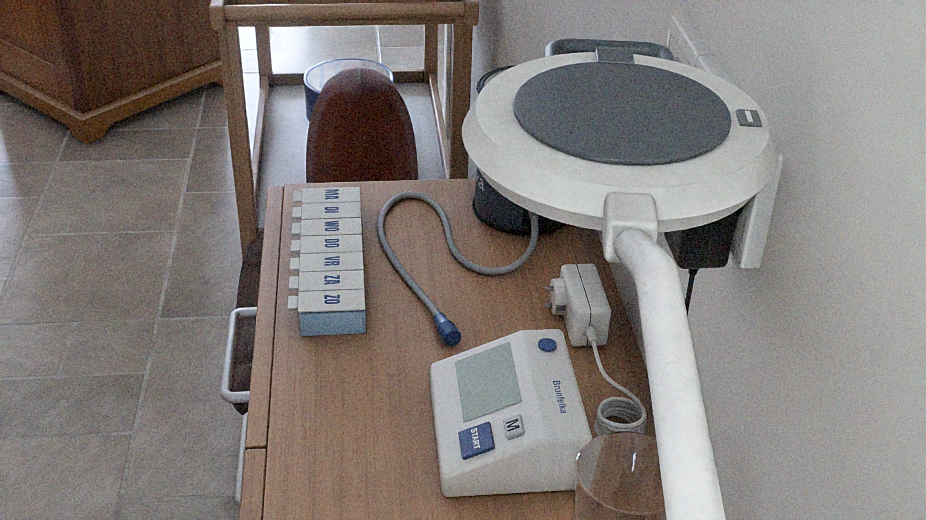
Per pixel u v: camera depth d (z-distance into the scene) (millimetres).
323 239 1058
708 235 679
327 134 2077
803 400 619
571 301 967
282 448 865
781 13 631
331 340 976
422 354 963
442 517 811
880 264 522
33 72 2875
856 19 538
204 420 2007
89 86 2788
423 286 1046
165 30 2907
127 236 2489
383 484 836
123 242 2469
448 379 889
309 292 988
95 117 2816
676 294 399
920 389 489
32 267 2382
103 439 1961
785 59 627
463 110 1927
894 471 516
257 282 1721
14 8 2796
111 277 2360
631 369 954
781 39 632
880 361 526
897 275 506
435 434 869
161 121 2942
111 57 2806
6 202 2593
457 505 821
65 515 1815
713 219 548
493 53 1899
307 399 912
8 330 2204
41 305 2273
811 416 609
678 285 407
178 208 2592
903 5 492
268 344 971
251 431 881
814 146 592
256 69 3220
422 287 1044
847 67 549
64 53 2726
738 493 732
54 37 2726
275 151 2341
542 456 807
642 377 946
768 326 668
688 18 799
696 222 542
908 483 503
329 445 869
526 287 1049
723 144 564
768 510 679
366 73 2140
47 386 2071
